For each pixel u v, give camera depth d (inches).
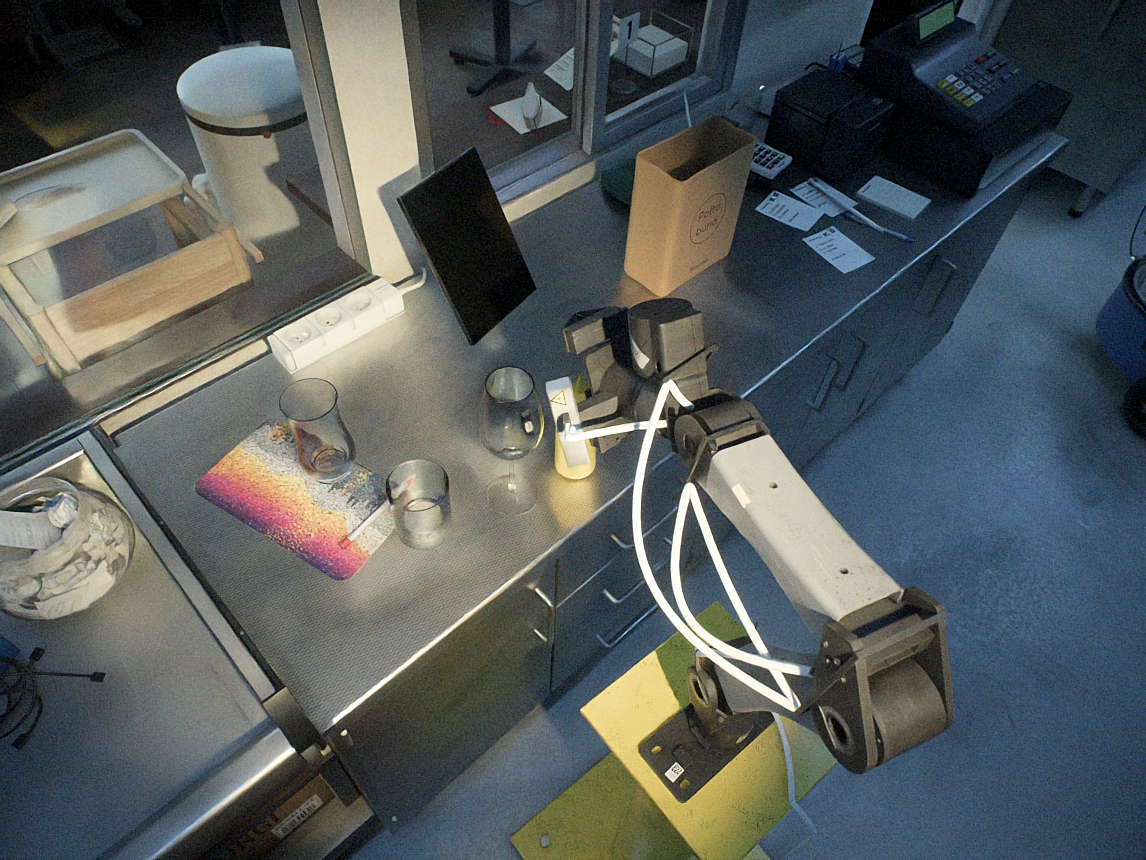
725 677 30.61
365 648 37.17
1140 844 61.87
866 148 61.55
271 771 33.47
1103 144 103.99
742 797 34.30
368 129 45.83
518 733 65.50
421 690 42.41
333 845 54.57
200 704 37.04
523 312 51.76
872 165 63.86
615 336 32.22
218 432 44.77
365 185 48.09
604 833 60.42
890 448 85.65
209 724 36.48
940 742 66.24
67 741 35.80
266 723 36.60
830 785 63.80
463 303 46.62
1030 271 105.22
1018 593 75.22
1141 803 63.78
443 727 48.56
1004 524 80.05
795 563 23.01
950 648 71.51
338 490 42.55
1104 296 102.58
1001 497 82.12
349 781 53.34
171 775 35.06
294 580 39.22
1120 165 103.82
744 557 76.62
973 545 78.37
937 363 93.94
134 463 43.23
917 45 60.93
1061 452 86.14
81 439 41.45
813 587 22.38
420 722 45.23
